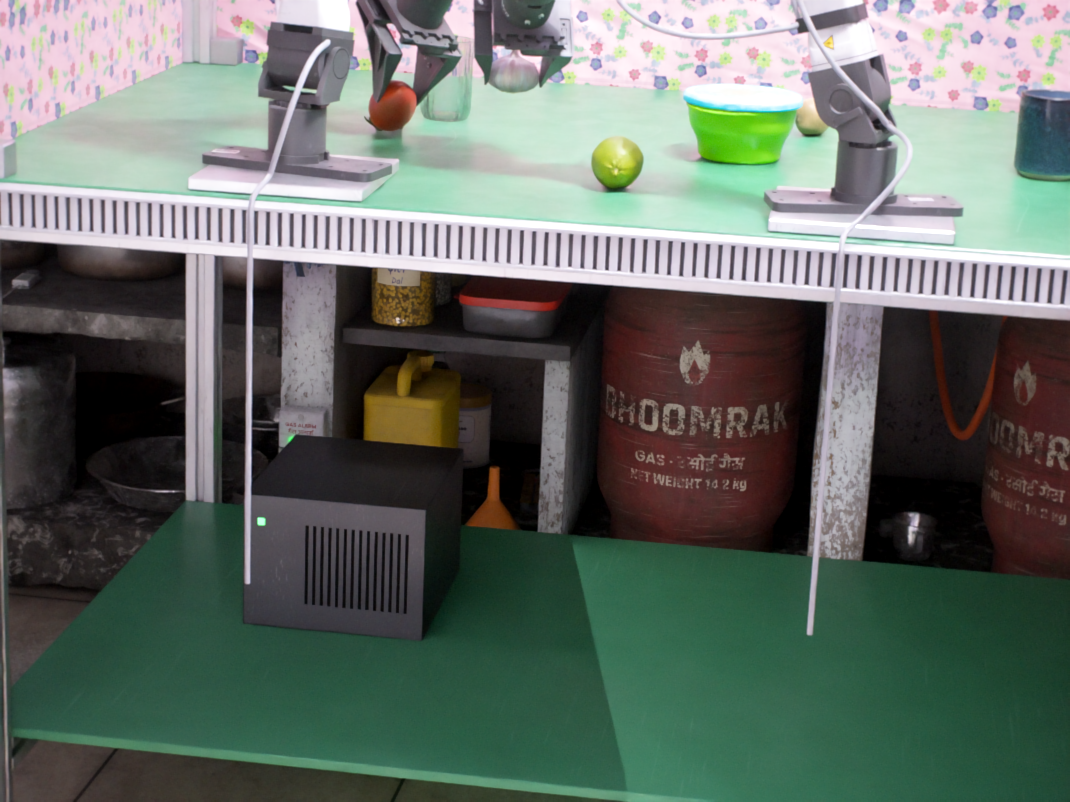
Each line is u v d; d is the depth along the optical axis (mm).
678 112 3037
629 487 3547
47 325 3574
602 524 3767
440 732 2689
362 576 2942
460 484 3154
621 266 2313
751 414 3483
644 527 3567
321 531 2933
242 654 2888
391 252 2341
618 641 2983
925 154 2807
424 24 2704
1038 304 2258
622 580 3199
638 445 3519
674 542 3559
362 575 2941
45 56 2730
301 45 2422
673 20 3200
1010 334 3457
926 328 4005
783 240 2301
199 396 3410
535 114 2971
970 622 3101
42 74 2725
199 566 3180
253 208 2318
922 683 2892
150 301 3636
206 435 3415
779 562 3296
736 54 3200
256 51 3300
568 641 2976
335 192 2377
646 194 2485
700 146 2706
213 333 3369
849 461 3428
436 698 2783
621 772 2607
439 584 3049
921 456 4069
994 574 3286
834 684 2877
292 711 2728
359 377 3700
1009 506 3478
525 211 2369
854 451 3423
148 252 3742
